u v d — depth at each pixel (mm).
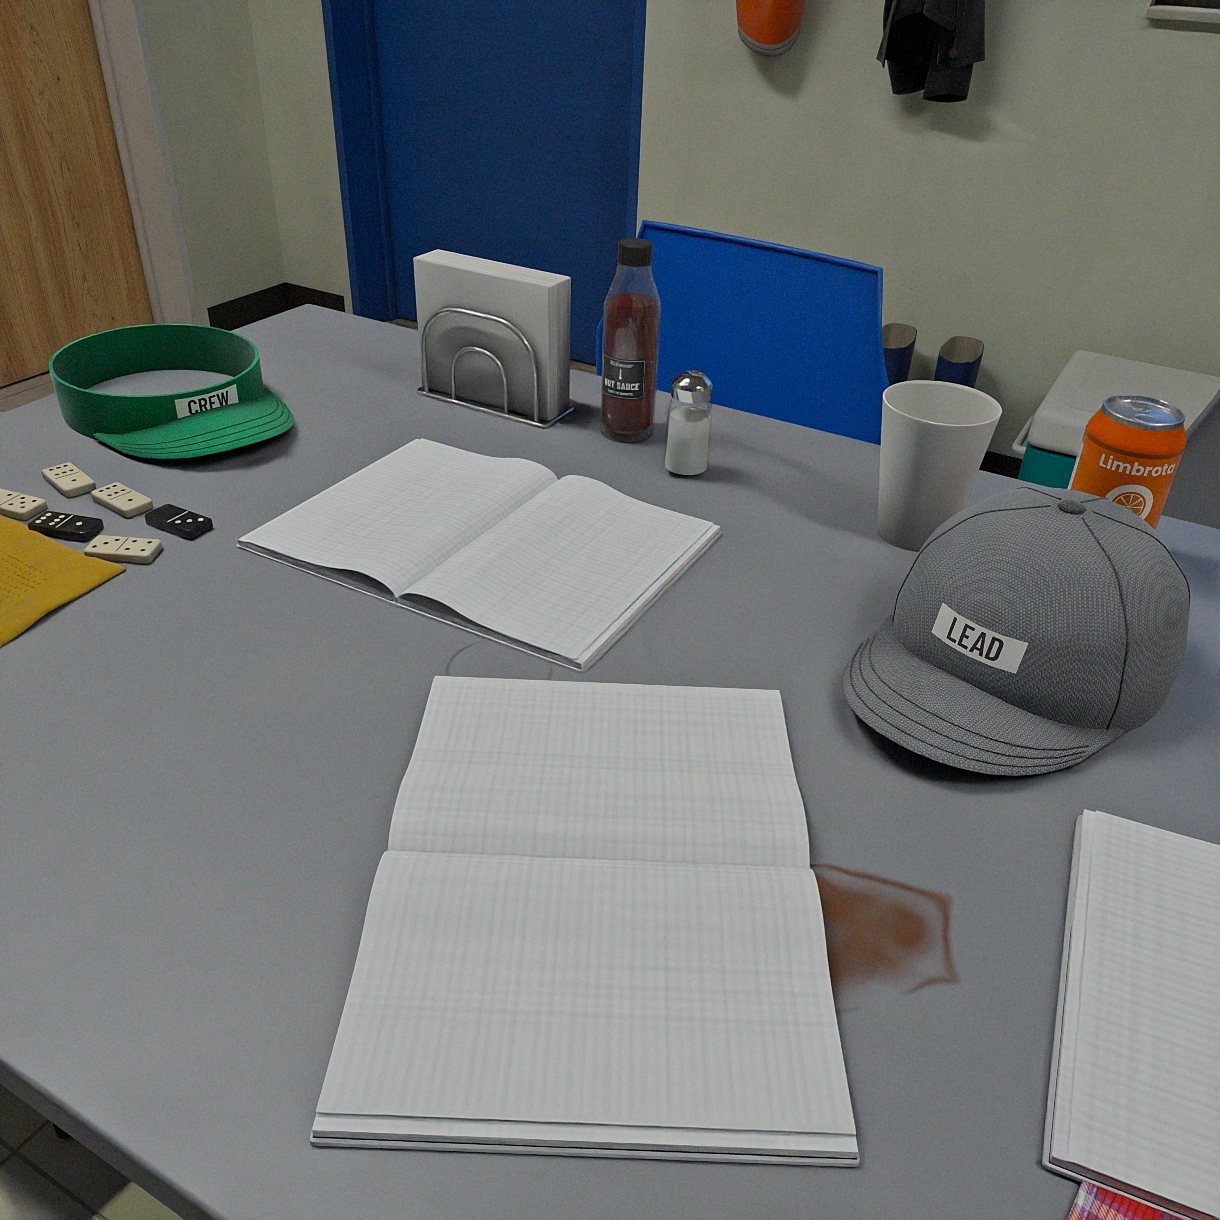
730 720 627
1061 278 2270
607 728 616
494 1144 415
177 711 628
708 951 484
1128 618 610
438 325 995
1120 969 487
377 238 3267
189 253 3049
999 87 2162
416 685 657
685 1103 425
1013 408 2448
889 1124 431
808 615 739
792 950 485
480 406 1009
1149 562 627
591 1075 434
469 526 798
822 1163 415
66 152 2810
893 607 751
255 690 647
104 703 632
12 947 486
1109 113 2089
